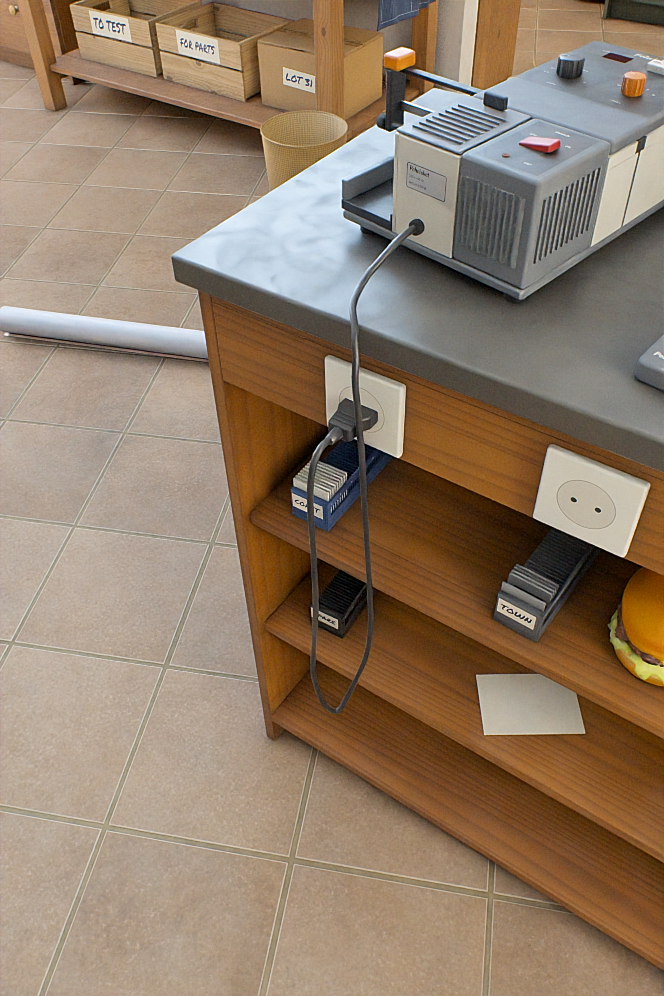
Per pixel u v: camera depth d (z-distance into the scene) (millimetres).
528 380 657
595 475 669
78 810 1375
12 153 3138
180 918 1256
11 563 1746
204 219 2756
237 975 1202
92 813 1371
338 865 1308
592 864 1213
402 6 2579
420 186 723
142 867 1309
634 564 990
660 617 836
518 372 664
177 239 2668
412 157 713
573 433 649
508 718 1107
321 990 1186
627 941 1142
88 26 3219
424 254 763
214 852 1323
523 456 714
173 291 2457
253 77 2983
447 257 746
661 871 1205
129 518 1828
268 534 1127
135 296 2442
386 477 1100
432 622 1219
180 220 2754
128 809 1375
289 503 1070
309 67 2788
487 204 682
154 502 1860
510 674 1154
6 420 2069
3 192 2918
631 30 3951
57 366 2215
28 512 1847
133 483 1903
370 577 900
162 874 1301
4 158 3110
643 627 843
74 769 1425
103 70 3245
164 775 1414
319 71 2586
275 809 1370
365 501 819
